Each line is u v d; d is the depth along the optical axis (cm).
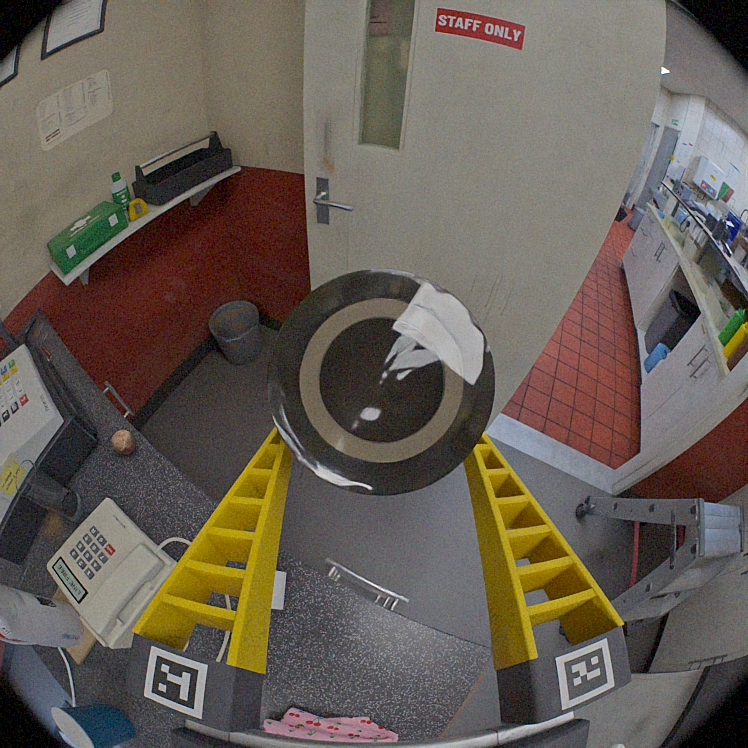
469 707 82.0
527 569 8.2
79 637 25.4
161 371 149.9
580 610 7.4
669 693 23.8
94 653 25.9
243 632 6.6
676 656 56.3
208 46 69.4
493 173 67.9
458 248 88.6
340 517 134.1
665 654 65.1
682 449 96.3
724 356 91.0
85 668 22.7
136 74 57.2
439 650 36.3
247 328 185.0
